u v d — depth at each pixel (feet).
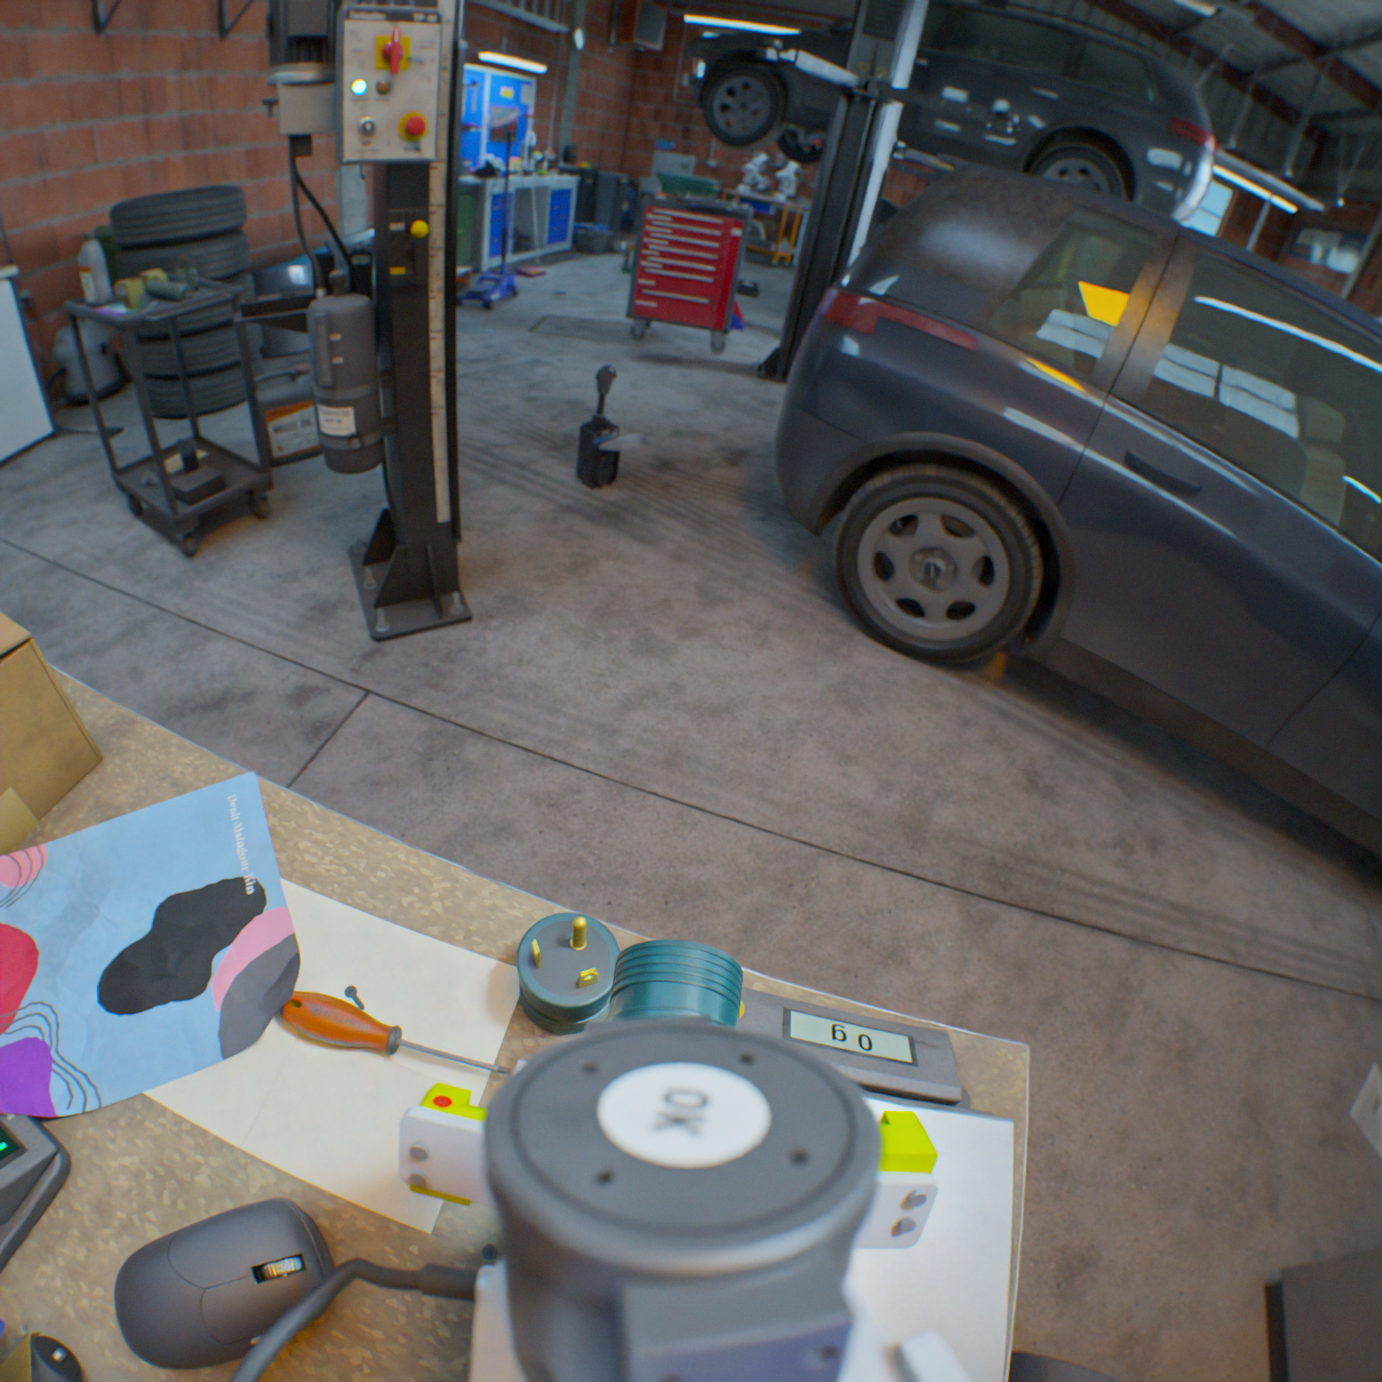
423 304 4.484
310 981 1.196
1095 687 5.982
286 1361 0.697
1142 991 4.409
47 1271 0.662
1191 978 4.520
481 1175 0.541
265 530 6.970
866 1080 1.128
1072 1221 3.141
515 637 6.274
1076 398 4.715
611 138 26.415
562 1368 0.207
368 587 6.360
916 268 4.974
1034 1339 2.617
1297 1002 4.379
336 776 4.813
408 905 1.366
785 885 4.785
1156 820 5.805
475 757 5.185
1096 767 6.232
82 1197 0.773
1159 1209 3.166
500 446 9.190
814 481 6.417
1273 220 20.681
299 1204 0.893
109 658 5.193
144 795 1.405
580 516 8.043
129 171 8.420
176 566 6.285
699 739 5.704
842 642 7.012
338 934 1.282
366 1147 0.995
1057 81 11.296
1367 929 5.042
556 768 5.242
